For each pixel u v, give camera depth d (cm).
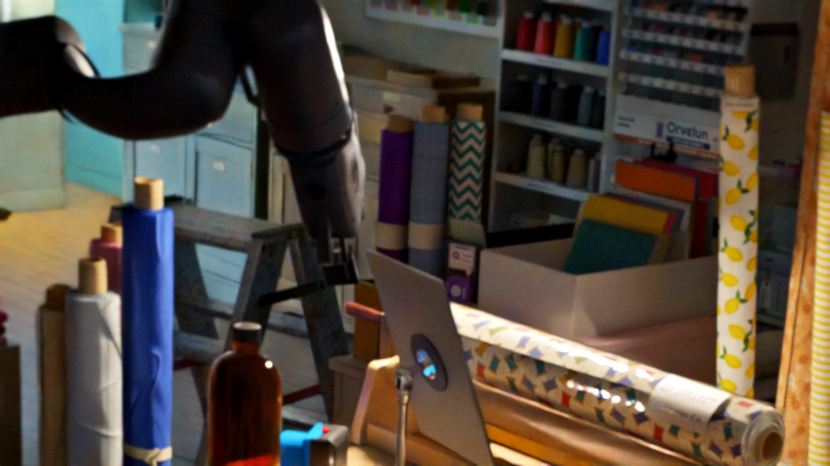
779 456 205.4
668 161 435.1
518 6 546.9
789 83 475.9
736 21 469.2
